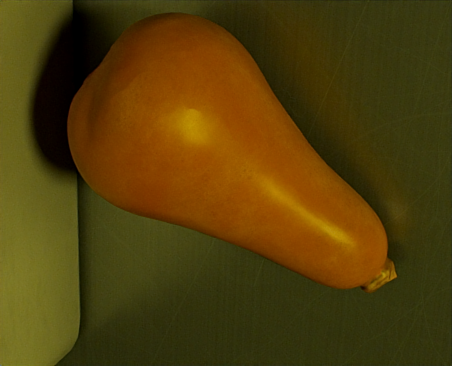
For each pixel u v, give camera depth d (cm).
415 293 32.6
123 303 37.8
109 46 34.6
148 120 27.2
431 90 30.3
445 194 31.1
